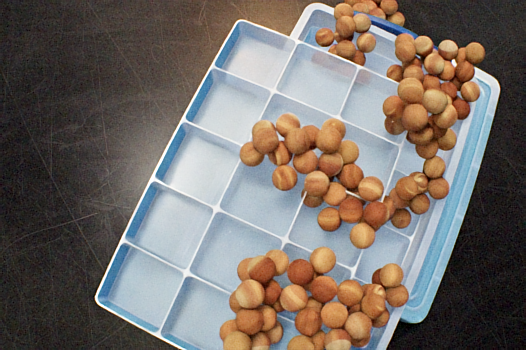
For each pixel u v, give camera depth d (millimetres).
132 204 537
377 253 495
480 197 540
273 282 370
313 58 517
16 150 554
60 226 530
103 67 584
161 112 566
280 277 424
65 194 540
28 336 494
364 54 499
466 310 505
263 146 381
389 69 484
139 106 569
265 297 363
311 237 433
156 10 606
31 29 603
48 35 599
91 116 566
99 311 505
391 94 493
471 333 498
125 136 558
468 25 605
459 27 603
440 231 509
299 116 463
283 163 402
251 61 479
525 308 504
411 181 419
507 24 608
